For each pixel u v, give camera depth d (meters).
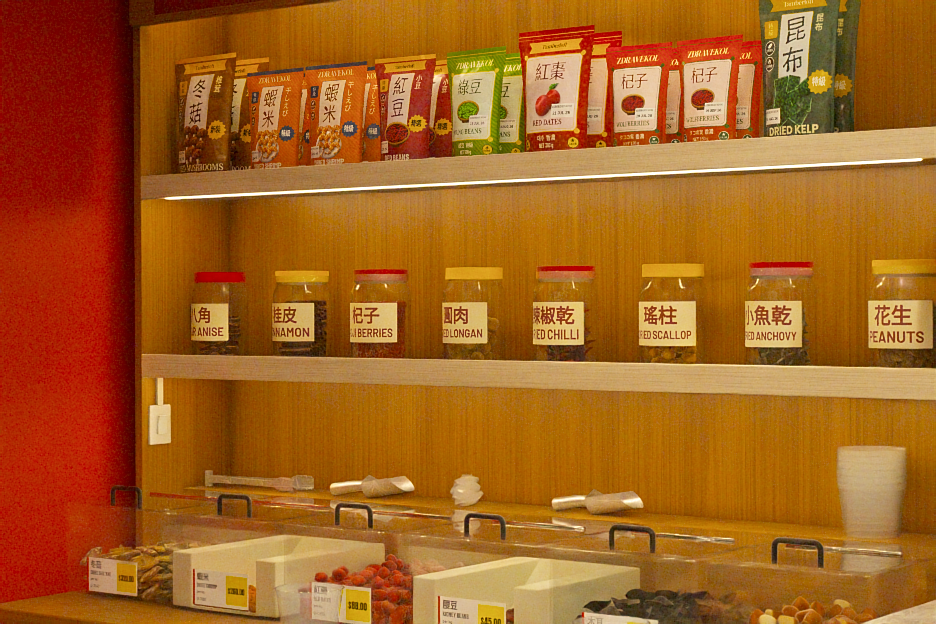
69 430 3.588
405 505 3.379
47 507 3.545
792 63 2.850
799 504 3.064
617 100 3.038
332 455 3.658
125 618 3.205
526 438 3.385
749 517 3.119
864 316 2.995
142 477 3.630
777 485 3.088
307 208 3.694
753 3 3.109
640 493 3.243
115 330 3.681
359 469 3.618
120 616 3.226
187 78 3.635
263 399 3.766
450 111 3.348
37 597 3.441
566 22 3.329
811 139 2.782
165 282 3.678
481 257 3.443
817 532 2.956
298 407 3.710
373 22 3.591
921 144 2.681
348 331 3.633
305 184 3.374
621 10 3.261
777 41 2.875
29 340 3.511
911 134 2.689
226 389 3.813
